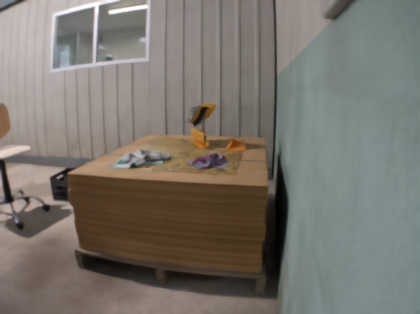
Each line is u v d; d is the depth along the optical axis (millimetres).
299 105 932
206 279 1394
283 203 1450
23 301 1050
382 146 242
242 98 2845
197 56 2824
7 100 3405
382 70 234
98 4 2854
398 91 201
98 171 1349
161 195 1249
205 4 2676
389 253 202
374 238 242
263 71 2744
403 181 193
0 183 2703
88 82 3095
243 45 2717
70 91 3172
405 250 174
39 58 3154
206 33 2751
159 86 2967
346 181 364
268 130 2872
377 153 255
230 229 1226
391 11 191
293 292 744
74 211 1353
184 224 1258
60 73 3144
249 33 2676
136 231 1311
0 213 1964
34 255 1465
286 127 1488
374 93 260
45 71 3178
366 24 261
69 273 1351
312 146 662
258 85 2779
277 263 1473
